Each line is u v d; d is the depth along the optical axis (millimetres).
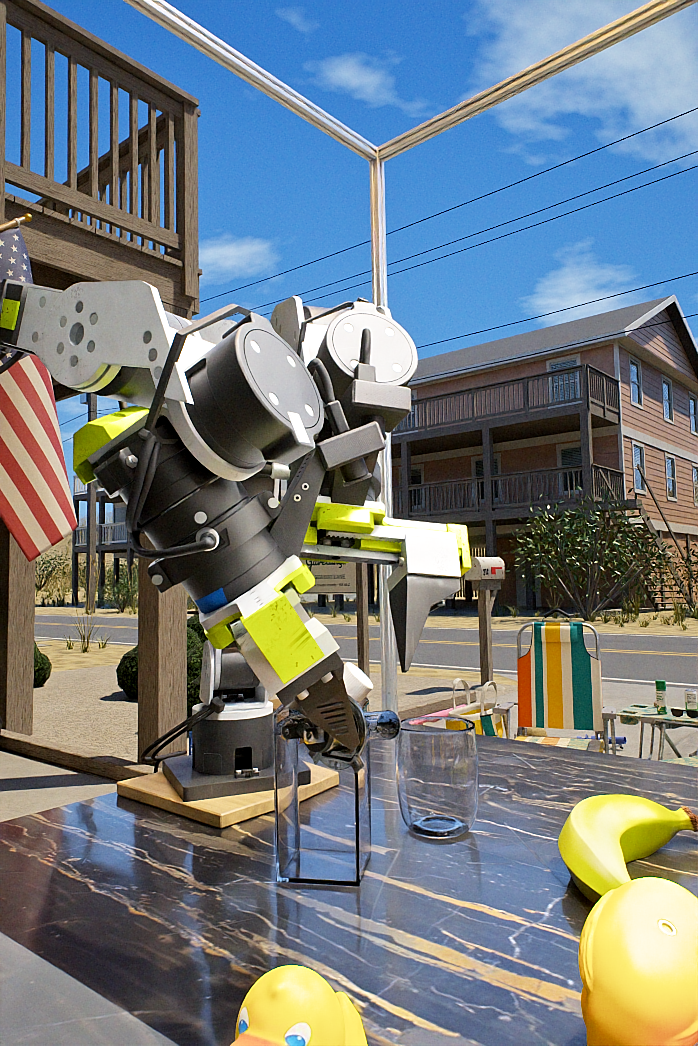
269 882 596
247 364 326
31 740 4719
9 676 5229
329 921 526
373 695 6796
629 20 1016
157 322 347
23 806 3618
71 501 3169
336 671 355
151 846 683
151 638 4128
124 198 4984
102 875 618
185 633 4230
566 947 484
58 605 36748
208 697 825
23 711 5289
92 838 708
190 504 364
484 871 610
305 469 392
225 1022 410
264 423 329
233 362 325
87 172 5198
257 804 760
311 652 314
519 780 877
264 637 309
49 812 792
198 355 372
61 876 618
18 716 5259
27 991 446
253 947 492
